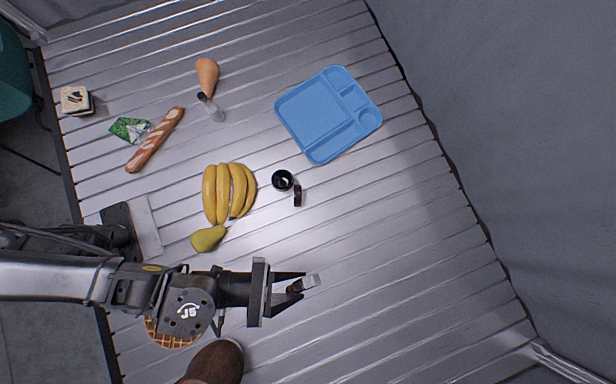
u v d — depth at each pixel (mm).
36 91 1575
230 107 737
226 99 740
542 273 557
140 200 675
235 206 623
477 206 673
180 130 723
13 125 1534
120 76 752
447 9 529
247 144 716
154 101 741
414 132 725
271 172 702
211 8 795
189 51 768
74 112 701
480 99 543
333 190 694
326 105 736
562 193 447
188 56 766
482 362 620
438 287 651
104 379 1292
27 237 376
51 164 1492
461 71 555
